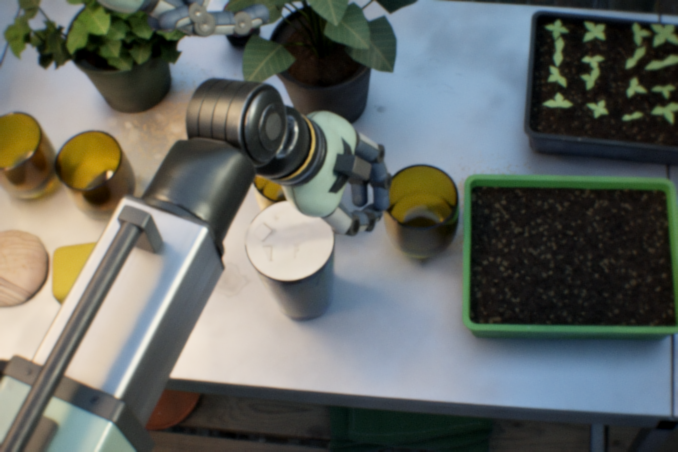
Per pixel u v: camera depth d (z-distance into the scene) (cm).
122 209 67.7
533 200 111.8
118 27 105.8
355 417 157.1
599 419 106.5
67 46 105.3
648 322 104.4
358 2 130.9
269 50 106.8
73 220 119.6
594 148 115.3
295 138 80.6
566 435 157.8
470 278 108.3
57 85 128.8
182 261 69.8
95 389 64.7
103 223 119.1
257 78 105.7
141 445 68.8
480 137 120.4
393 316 111.1
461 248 114.1
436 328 110.1
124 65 110.1
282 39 117.1
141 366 67.2
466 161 119.1
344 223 94.7
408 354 109.0
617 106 116.4
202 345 111.2
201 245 70.8
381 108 123.3
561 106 113.8
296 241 101.4
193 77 127.5
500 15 128.3
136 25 108.1
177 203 72.2
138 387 67.8
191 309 72.7
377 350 109.5
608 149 115.0
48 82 129.2
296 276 99.9
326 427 161.6
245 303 113.1
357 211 98.6
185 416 162.4
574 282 107.0
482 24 127.9
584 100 117.2
